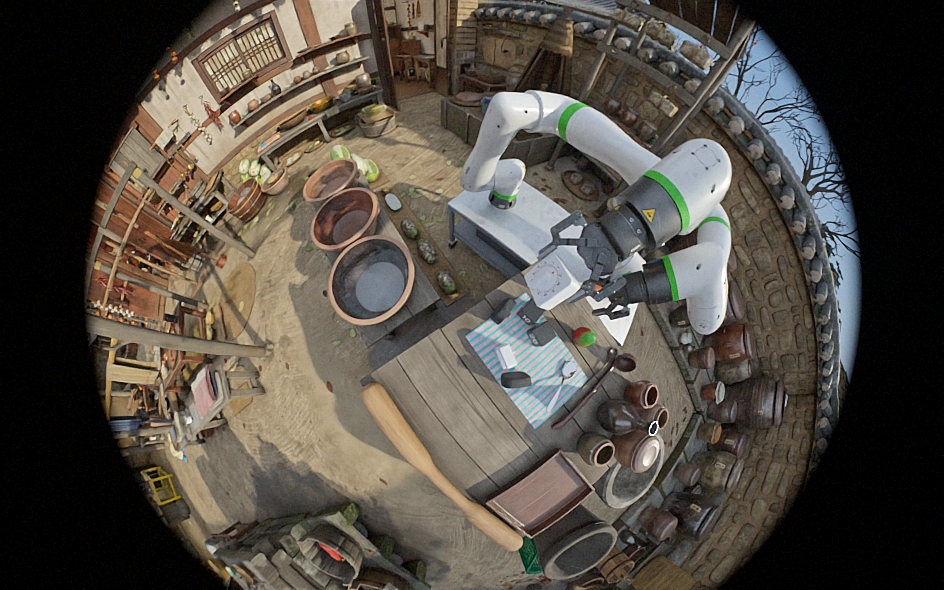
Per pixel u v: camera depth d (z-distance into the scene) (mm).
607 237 237
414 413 522
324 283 1221
